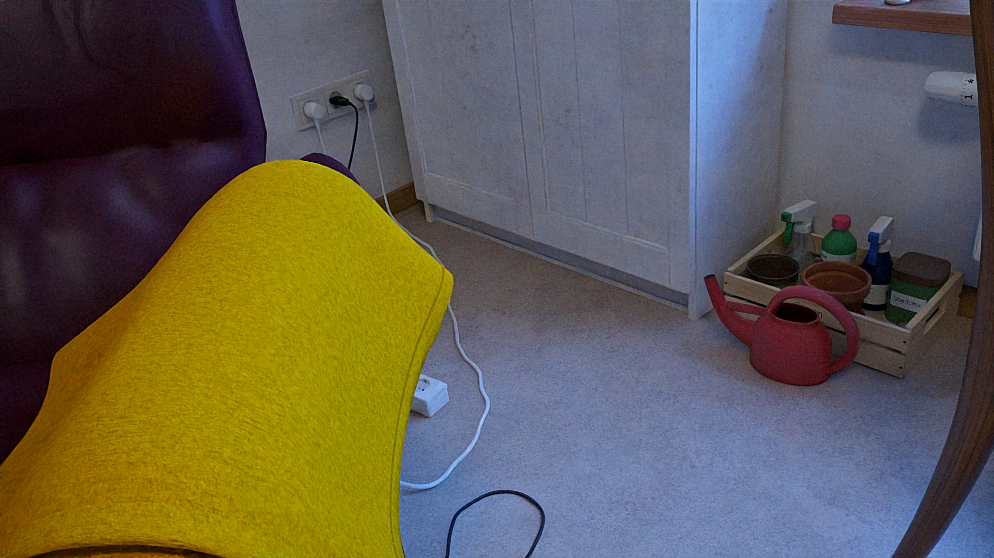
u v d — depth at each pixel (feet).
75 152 2.776
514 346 5.279
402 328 2.349
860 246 5.239
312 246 2.148
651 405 4.638
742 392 4.645
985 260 2.457
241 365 1.763
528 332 5.397
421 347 2.397
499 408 4.765
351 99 6.547
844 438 4.247
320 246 2.167
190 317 1.840
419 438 4.619
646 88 4.730
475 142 6.031
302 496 1.642
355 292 2.208
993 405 2.621
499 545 3.899
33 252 2.736
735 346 5.017
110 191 2.742
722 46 4.585
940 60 4.528
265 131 2.928
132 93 2.632
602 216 5.425
